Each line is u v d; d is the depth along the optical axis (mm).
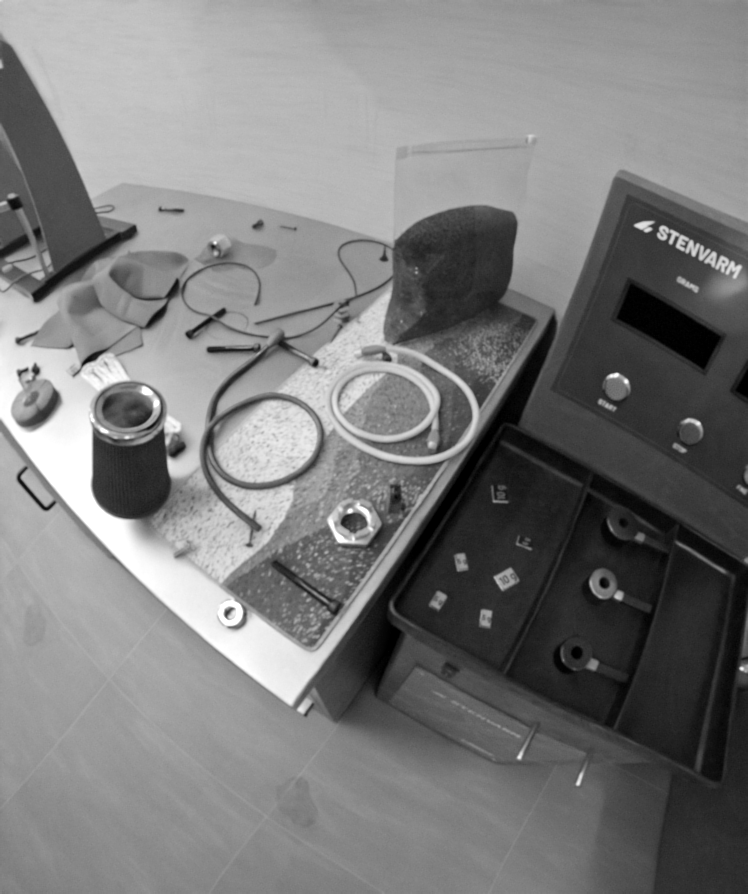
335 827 915
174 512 451
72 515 1066
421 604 486
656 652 446
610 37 373
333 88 595
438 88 519
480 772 1010
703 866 720
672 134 401
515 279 701
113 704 1053
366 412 537
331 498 469
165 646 1178
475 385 570
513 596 493
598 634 464
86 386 557
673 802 871
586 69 403
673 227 359
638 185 359
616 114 420
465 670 517
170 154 893
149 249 778
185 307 657
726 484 444
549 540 534
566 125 466
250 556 428
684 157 409
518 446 608
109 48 739
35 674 1062
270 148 756
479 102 506
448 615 479
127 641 1172
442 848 882
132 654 1151
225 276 707
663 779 954
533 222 609
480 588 498
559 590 497
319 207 813
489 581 503
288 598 406
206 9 580
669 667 433
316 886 817
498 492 568
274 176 807
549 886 819
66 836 832
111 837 840
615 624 470
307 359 574
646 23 352
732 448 423
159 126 837
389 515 460
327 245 770
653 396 459
